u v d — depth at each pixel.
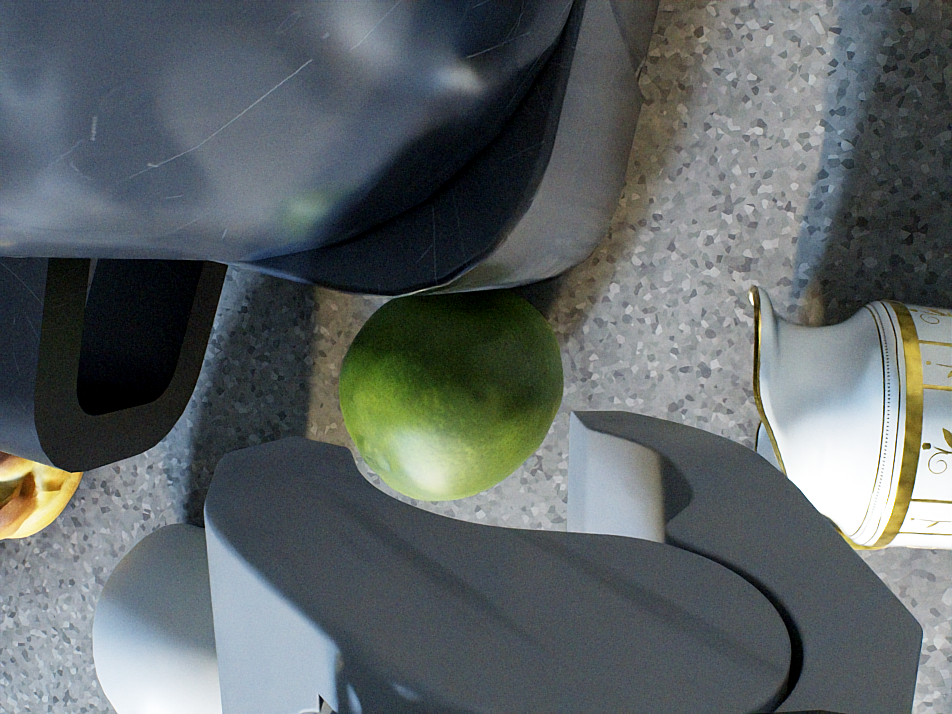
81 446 0.258
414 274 0.179
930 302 0.313
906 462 0.250
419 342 0.284
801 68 0.316
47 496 0.370
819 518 0.134
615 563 0.122
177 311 0.297
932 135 0.309
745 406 0.329
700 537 0.128
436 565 0.121
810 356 0.268
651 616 0.110
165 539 0.340
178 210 0.115
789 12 0.316
